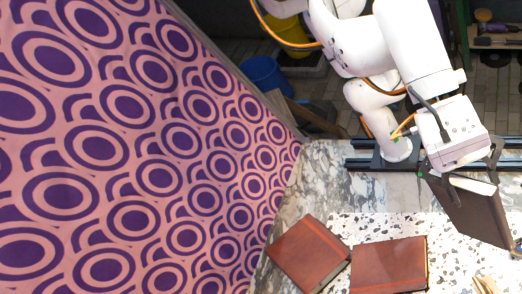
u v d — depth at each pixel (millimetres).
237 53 2663
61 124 547
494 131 2267
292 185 1101
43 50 526
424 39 380
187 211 762
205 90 808
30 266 512
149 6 682
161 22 705
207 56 813
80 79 572
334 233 1017
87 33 581
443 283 942
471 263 970
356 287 894
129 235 645
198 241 789
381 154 1091
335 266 922
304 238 963
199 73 792
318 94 2442
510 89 2458
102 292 602
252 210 955
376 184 1101
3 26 485
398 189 1092
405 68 393
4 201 485
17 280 498
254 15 2563
